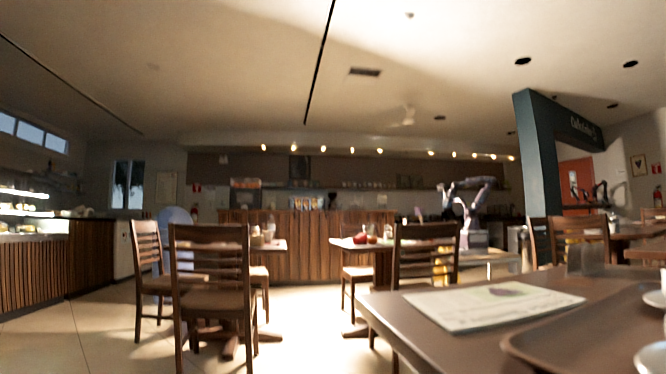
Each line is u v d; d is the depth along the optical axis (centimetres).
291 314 261.2
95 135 534.0
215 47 276.6
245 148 587.5
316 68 324.4
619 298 32.8
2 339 114.7
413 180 669.1
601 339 23.7
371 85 376.0
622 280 44.9
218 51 284.6
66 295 224.0
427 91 388.2
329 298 321.7
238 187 395.0
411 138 615.1
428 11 223.8
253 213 384.0
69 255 228.9
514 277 65.4
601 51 234.9
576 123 411.8
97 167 566.8
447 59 301.2
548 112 364.3
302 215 393.7
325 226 396.4
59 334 148.7
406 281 401.8
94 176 562.9
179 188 593.1
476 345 30.6
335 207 392.6
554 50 253.5
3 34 175.5
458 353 29.2
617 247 152.7
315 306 289.2
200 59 296.9
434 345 32.2
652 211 202.9
